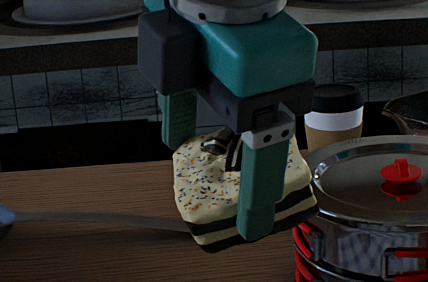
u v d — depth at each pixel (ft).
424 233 2.164
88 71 6.077
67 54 6.026
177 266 2.701
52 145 6.203
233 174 1.752
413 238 2.171
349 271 2.269
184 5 1.475
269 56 1.424
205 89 1.546
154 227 2.838
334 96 2.999
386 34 6.098
